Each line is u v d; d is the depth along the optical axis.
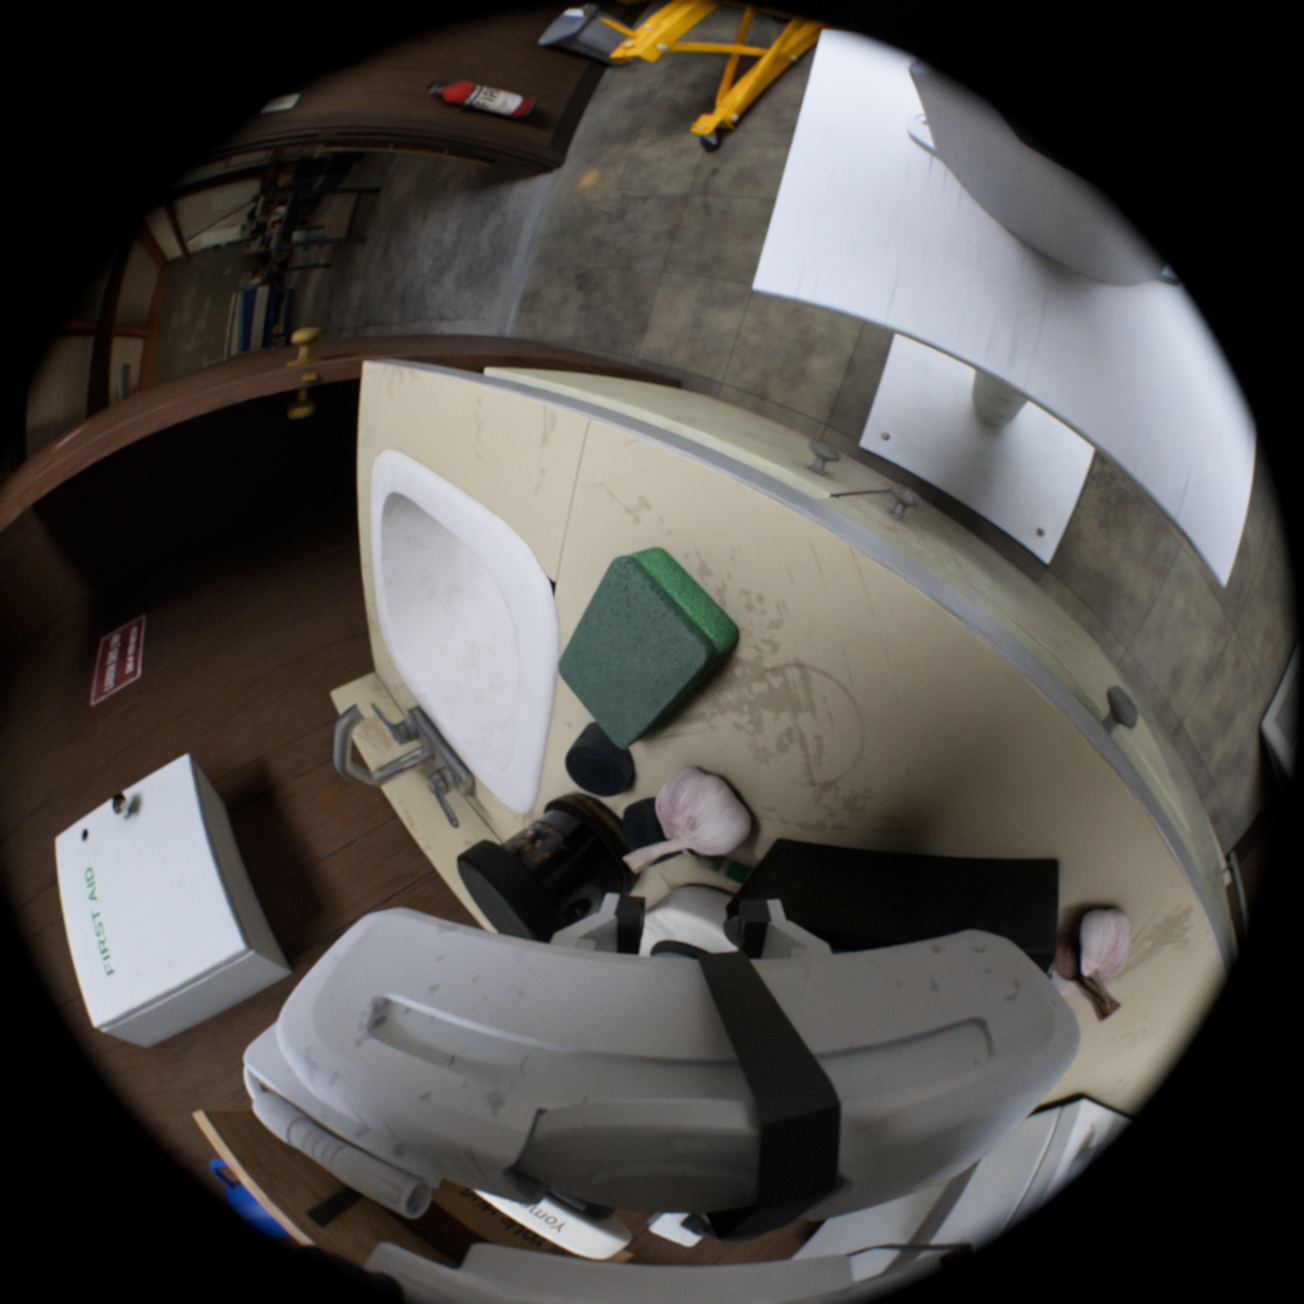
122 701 0.445
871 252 0.132
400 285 1.719
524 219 1.050
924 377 0.644
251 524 1.016
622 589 0.205
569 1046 0.068
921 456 0.734
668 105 0.485
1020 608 0.301
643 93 0.467
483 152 0.636
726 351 0.927
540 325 1.255
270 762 0.539
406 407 0.345
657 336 1.023
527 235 1.082
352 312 2.277
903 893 0.160
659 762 0.284
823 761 0.202
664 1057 0.066
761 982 0.084
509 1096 0.052
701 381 1.012
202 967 0.205
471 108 0.405
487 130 0.533
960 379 0.590
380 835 0.532
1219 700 0.261
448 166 1.065
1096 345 0.070
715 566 0.205
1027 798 0.131
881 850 0.193
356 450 1.214
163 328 2.724
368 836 0.524
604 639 0.226
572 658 0.250
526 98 0.421
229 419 0.752
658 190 0.743
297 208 1.129
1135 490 0.379
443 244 1.363
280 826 0.475
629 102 0.518
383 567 0.507
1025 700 0.124
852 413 0.806
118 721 0.414
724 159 0.576
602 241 0.947
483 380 0.275
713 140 0.518
